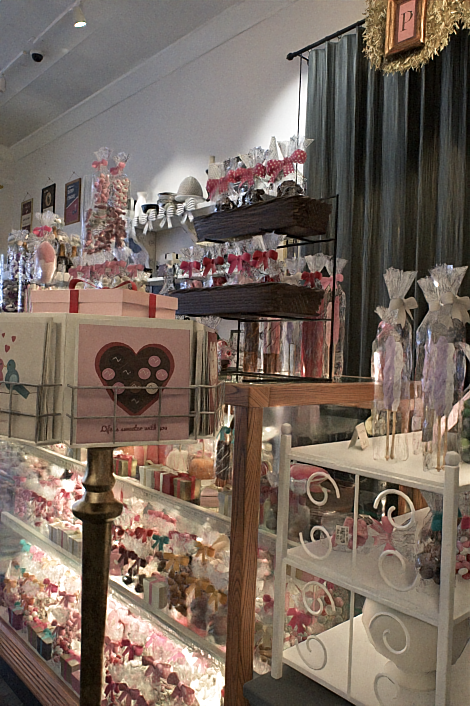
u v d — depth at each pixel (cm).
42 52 502.6
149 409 70.3
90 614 82.8
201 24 449.8
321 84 356.6
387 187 320.2
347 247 340.9
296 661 92.1
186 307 126.8
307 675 89.9
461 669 91.7
